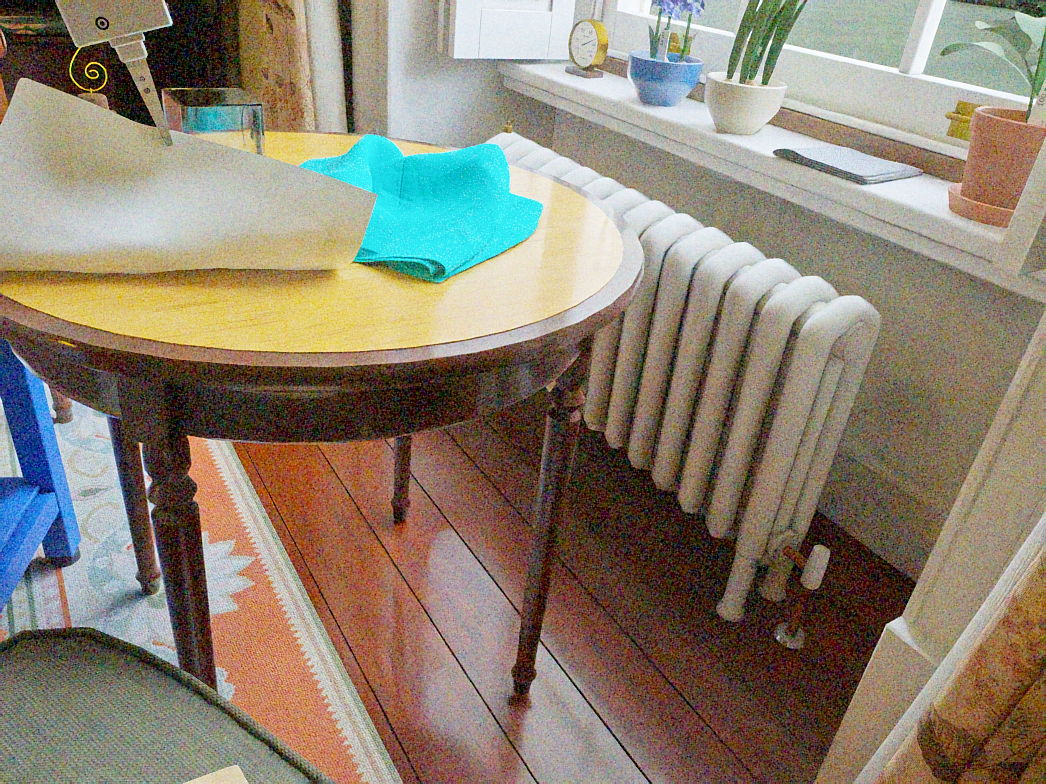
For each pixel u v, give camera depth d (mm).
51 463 1044
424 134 1693
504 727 976
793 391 972
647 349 1200
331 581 1159
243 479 1334
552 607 1155
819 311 949
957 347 1145
